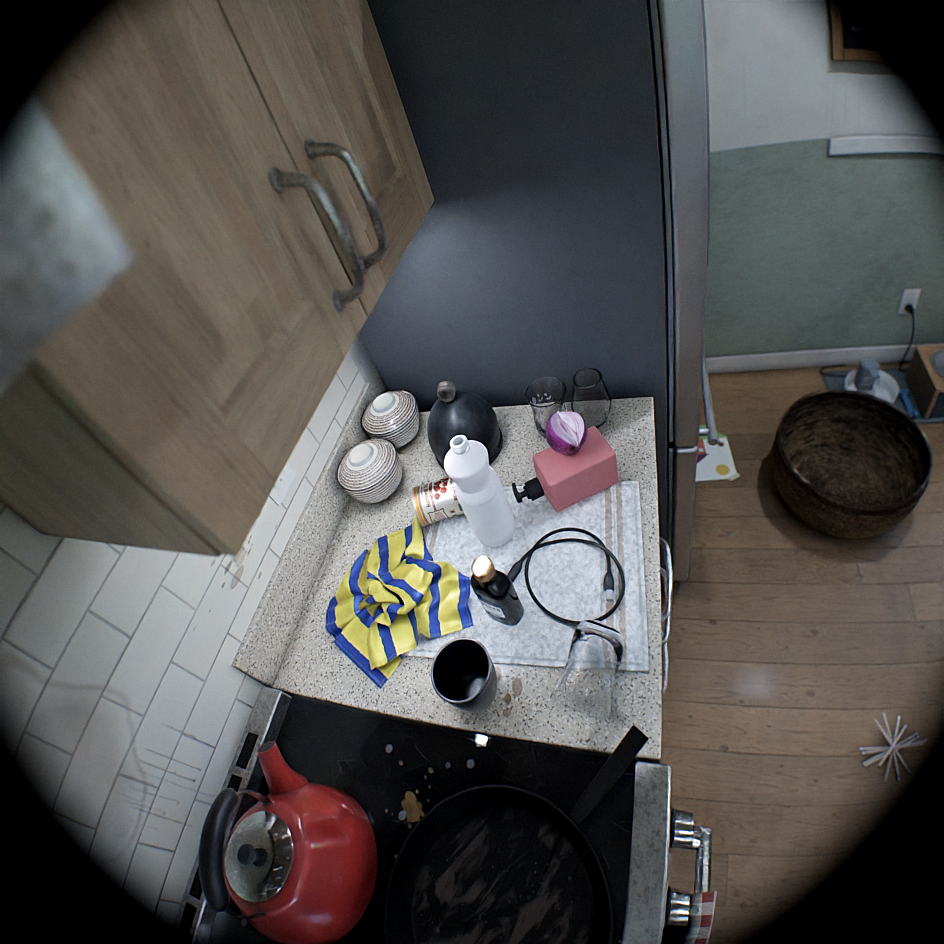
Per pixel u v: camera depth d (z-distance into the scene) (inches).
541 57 24.41
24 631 17.91
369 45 22.64
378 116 23.92
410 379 44.42
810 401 65.64
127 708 22.13
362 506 39.87
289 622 33.34
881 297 68.24
